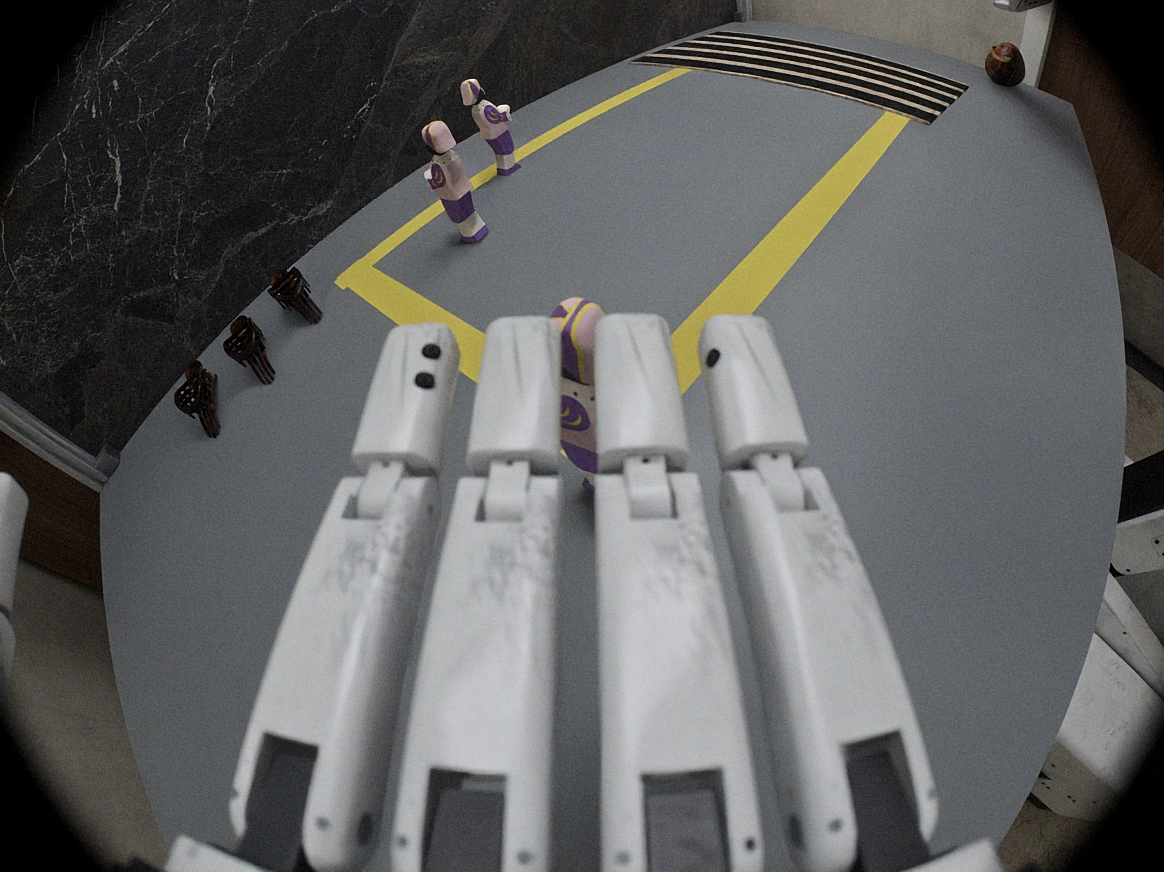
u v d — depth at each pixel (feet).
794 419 0.216
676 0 2.223
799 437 0.210
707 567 0.166
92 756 1.305
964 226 0.955
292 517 0.929
